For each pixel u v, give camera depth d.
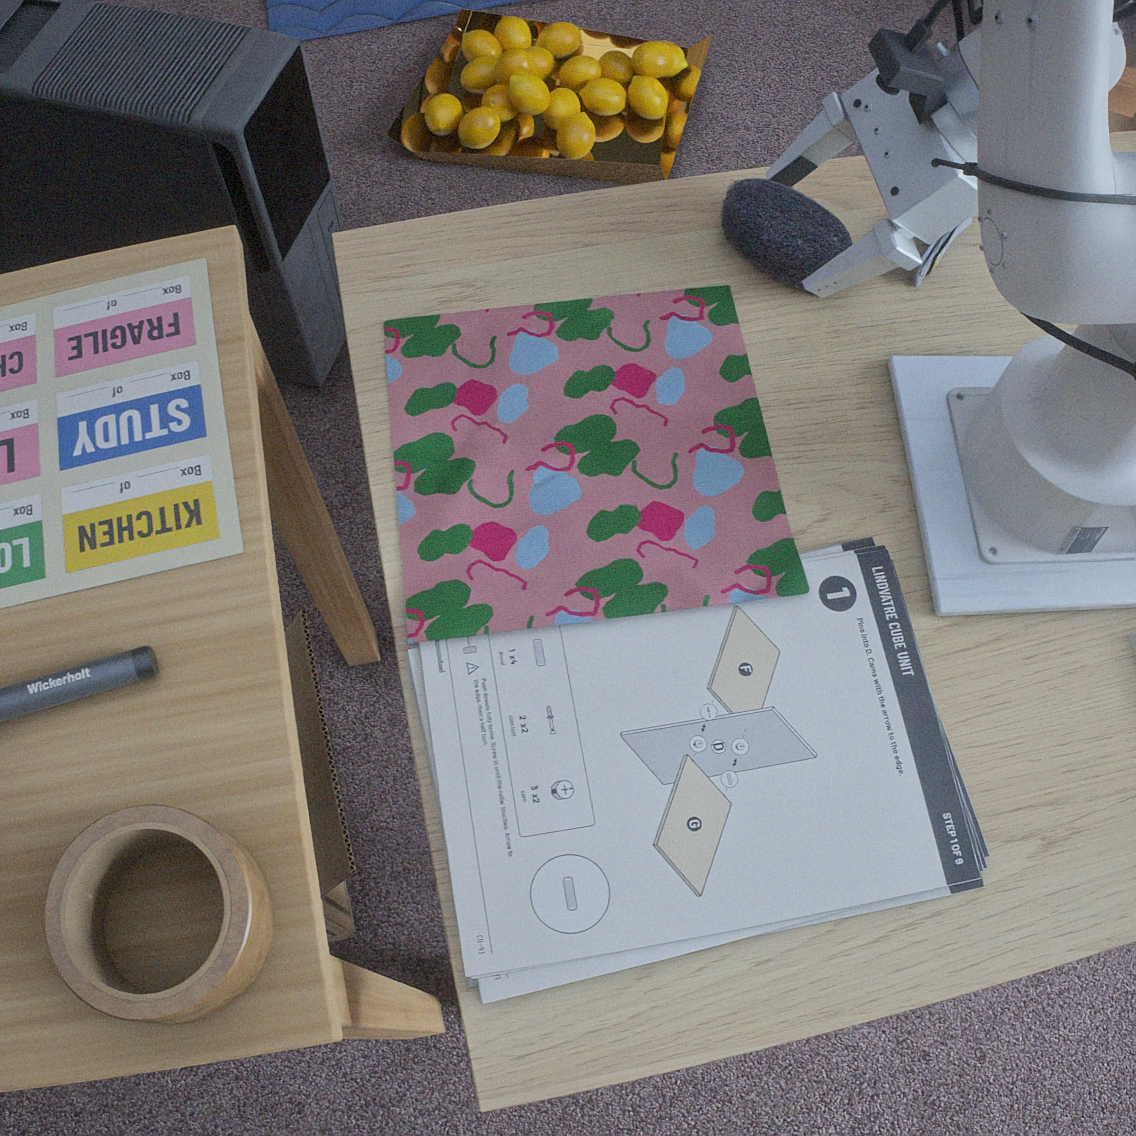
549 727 0.644
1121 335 0.541
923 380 0.739
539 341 0.757
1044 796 0.638
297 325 1.338
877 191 0.818
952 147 0.664
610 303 0.770
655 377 0.747
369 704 1.318
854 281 0.738
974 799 0.637
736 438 0.729
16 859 0.537
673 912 0.604
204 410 0.639
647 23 1.781
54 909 0.482
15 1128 1.116
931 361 0.745
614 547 0.697
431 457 0.721
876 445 0.730
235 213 1.161
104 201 1.211
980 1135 1.129
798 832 0.621
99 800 0.550
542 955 0.594
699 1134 1.133
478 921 0.601
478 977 0.590
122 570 0.599
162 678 0.576
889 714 0.649
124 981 0.508
